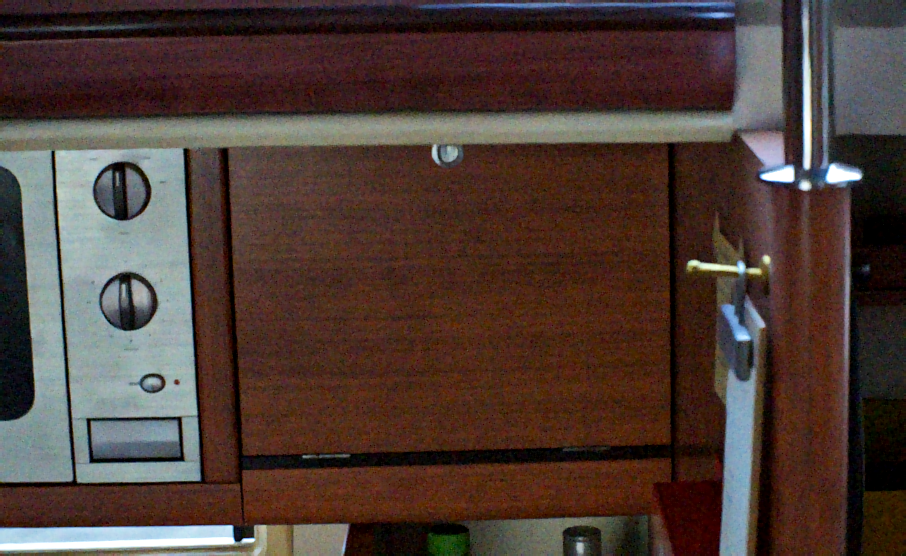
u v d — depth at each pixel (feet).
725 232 4.459
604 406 5.764
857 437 4.626
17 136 4.212
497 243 5.679
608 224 5.666
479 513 5.827
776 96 4.237
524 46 4.120
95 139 4.220
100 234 5.688
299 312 5.721
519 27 4.109
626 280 5.695
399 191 5.654
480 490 5.813
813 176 3.523
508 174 5.642
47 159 5.646
